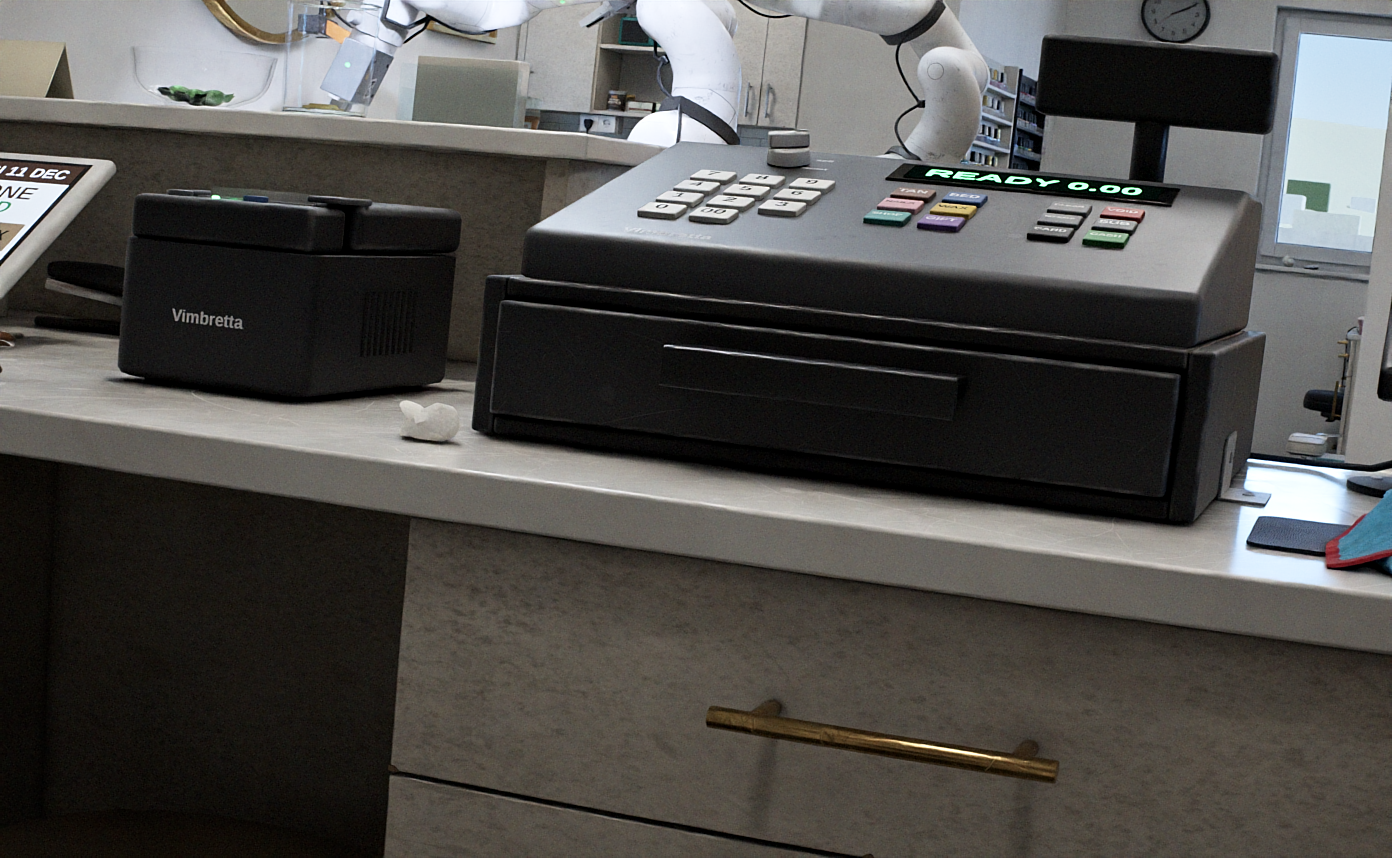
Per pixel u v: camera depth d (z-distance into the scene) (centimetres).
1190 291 109.9
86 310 180.2
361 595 173.9
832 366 109.9
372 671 174.2
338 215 129.3
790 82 928.5
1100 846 99.1
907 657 101.3
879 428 112.1
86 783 184.7
